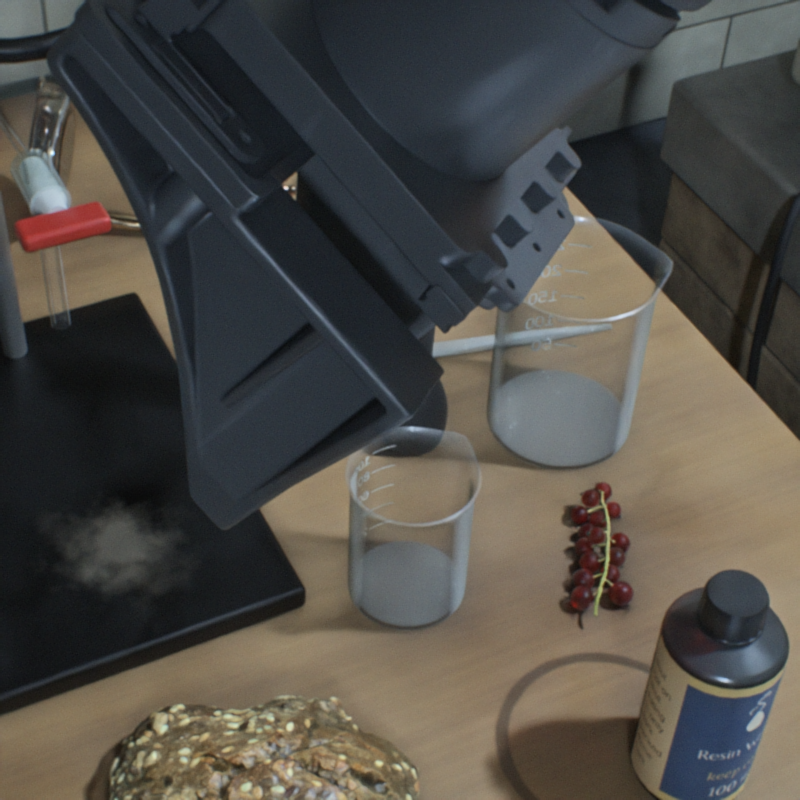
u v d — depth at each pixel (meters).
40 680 0.620
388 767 0.584
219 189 0.305
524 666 0.648
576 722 0.629
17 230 0.545
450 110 0.310
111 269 0.818
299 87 0.307
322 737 0.585
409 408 0.315
